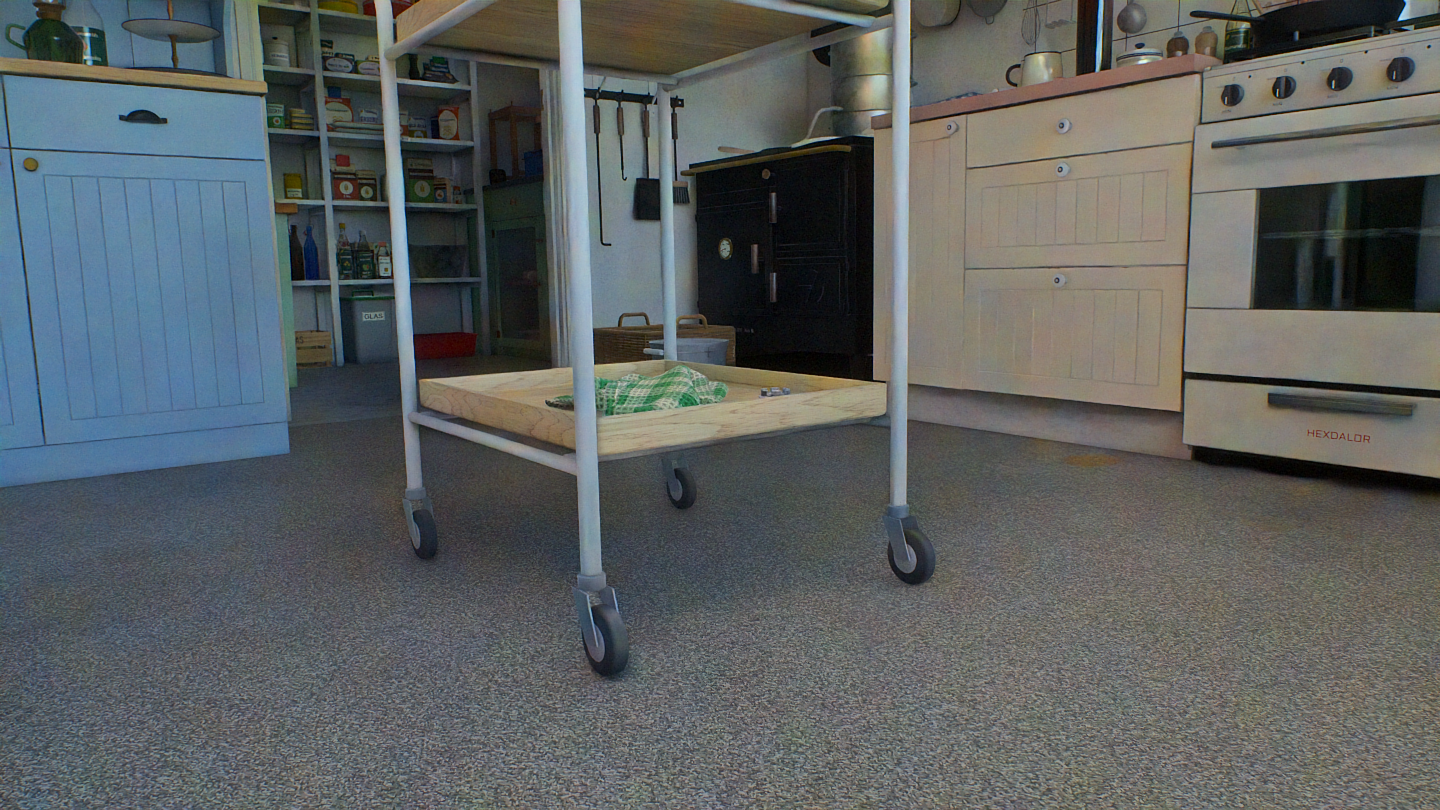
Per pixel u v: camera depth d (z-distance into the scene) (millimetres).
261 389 2320
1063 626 1140
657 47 1414
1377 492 1766
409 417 1439
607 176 3298
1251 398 1905
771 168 3082
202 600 1292
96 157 2078
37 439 2066
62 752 879
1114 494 1791
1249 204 1865
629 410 1219
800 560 1420
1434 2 1956
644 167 3381
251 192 2264
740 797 782
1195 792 776
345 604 1266
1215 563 1368
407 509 1462
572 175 967
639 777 816
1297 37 1821
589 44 1387
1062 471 2000
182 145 2171
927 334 2564
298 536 1607
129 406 2161
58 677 1047
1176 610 1185
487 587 1324
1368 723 886
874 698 958
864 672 1021
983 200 2377
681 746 869
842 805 768
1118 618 1162
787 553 1457
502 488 1941
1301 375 1820
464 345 5154
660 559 1438
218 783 820
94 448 2136
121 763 857
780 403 1175
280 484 2020
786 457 2208
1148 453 2152
